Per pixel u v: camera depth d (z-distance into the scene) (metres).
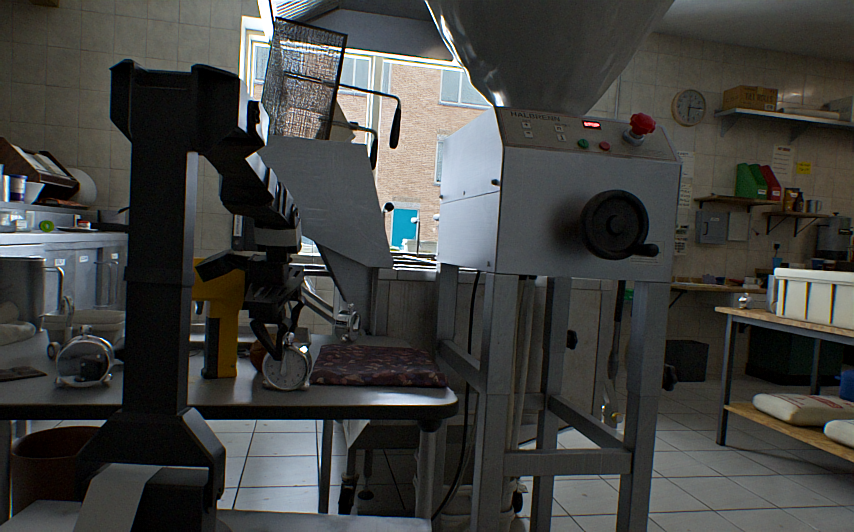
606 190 0.892
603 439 1.129
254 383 0.868
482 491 0.952
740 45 4.629
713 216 4.597
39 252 2.322
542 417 1.388
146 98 0.402
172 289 0.410
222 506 1.962
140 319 0.411
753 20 4.135
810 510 2.225
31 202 2.964
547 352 1.379
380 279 1.375
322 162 1.329
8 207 2.619
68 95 3.706
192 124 0.405
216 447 0.428
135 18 3.751
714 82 4.608
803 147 4.815
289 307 3.989
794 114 4.551
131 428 0.409
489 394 0.940
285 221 0.735
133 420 0.410
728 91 4.553
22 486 1.265
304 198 1.326
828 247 4.708
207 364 0.874
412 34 3.385
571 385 1.495
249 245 3.986
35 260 1.123
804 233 4.877
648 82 4.495
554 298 1.357
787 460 2.777
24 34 3.633
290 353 0.830
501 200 0.921
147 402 0.414
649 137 1.004
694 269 4.693
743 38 4.480
